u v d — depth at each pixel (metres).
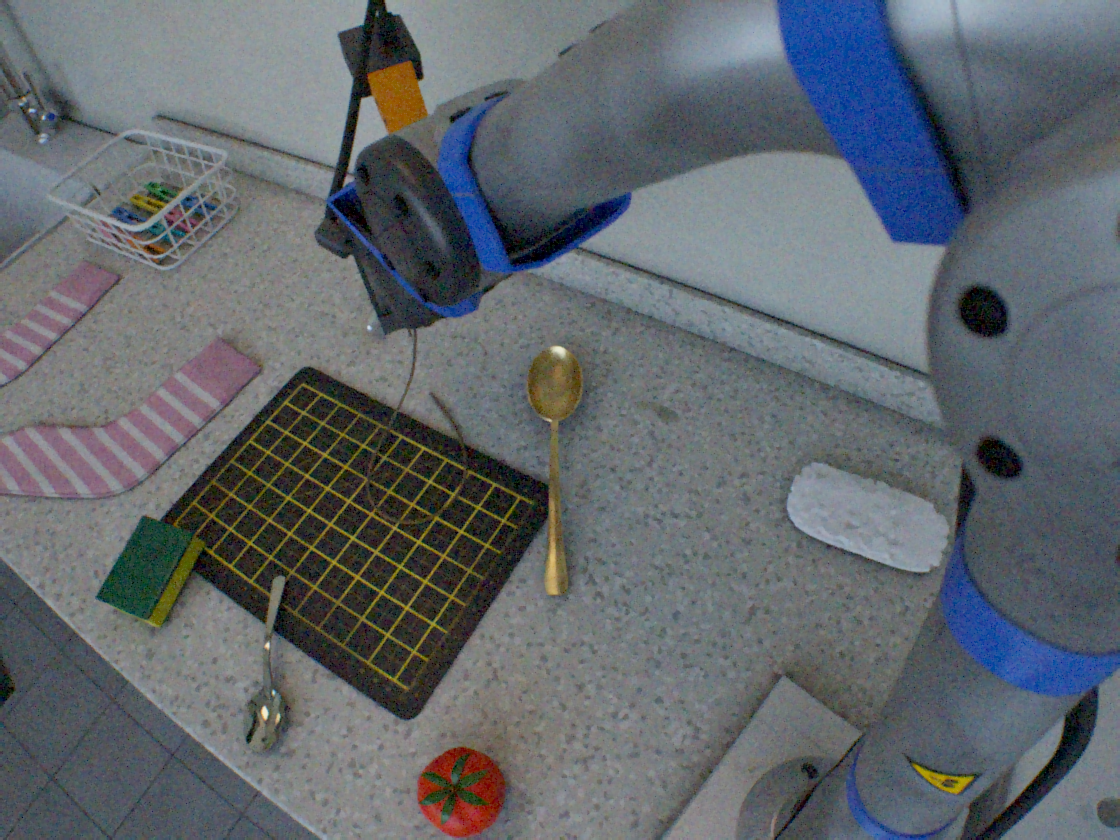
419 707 0.476
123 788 1.177
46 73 1.008
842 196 0.510
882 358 0.606
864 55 0.098
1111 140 0.062
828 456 0.599
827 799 0.309
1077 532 0.087
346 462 0.605
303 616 0.519
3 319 0.741
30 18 0.905
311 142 0.792
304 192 0.854
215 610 0.524
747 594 0.526
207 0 0.691
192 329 0.717
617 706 0.477
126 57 0.854
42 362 0.695
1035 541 0.097
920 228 0.126
